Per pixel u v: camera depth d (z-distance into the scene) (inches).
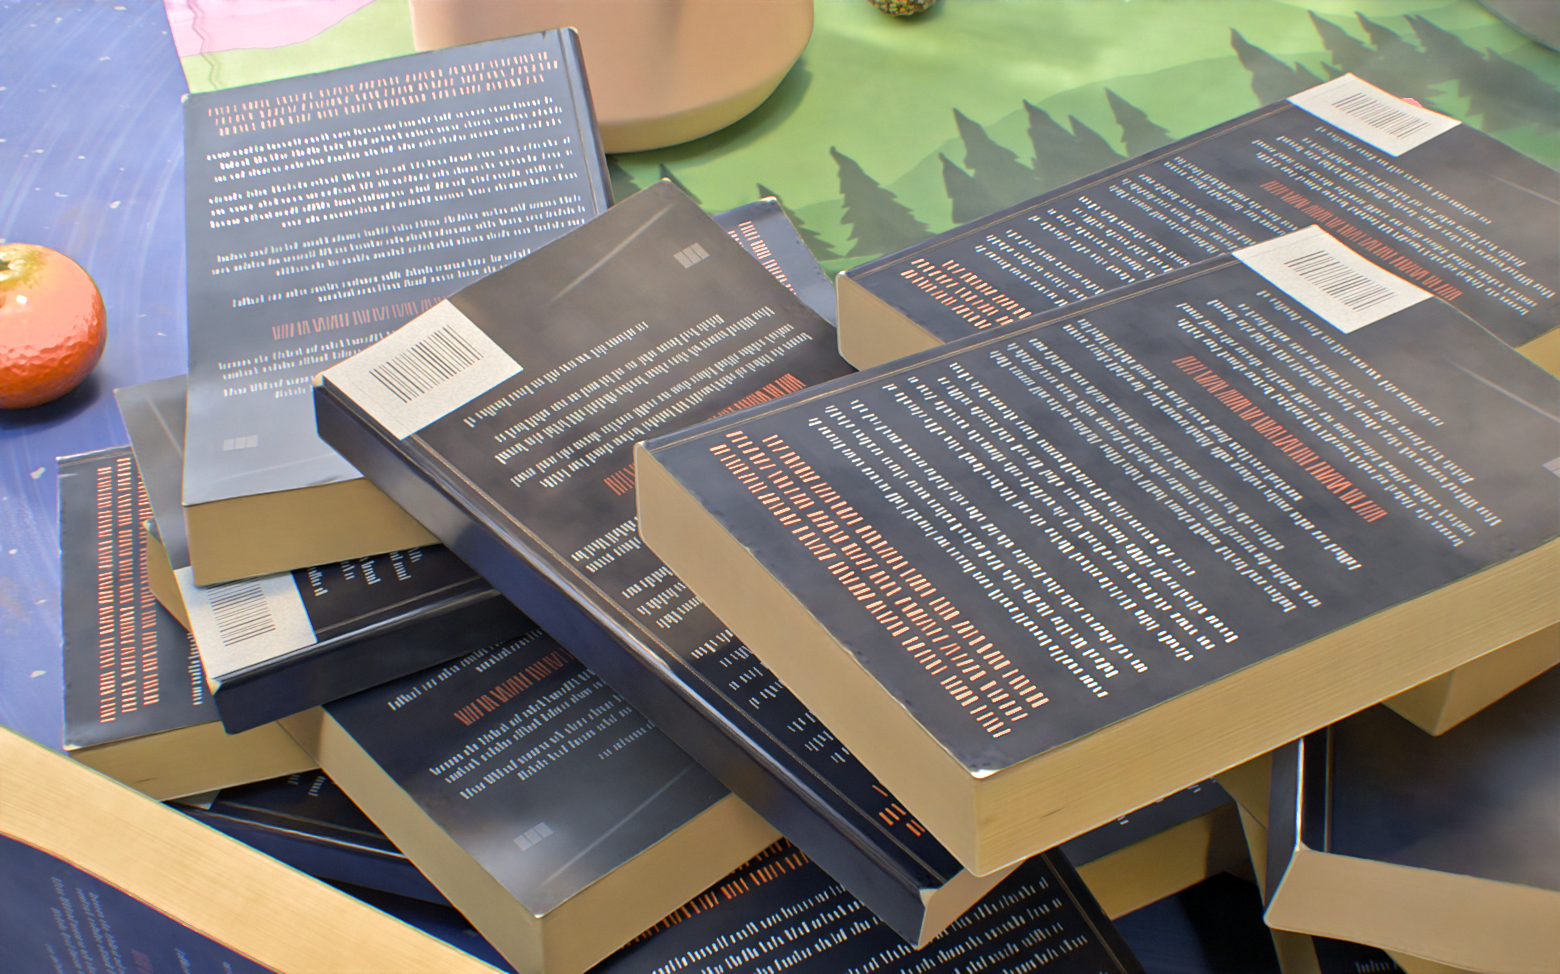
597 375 24.79
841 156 40.46
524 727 25.43
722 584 20.99
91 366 35.82
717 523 20.79
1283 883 22.07
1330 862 21.88
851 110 41.54
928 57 42.78
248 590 25.87
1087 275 25.57
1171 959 27.62
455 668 26.07
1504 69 41.78
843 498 21.12
